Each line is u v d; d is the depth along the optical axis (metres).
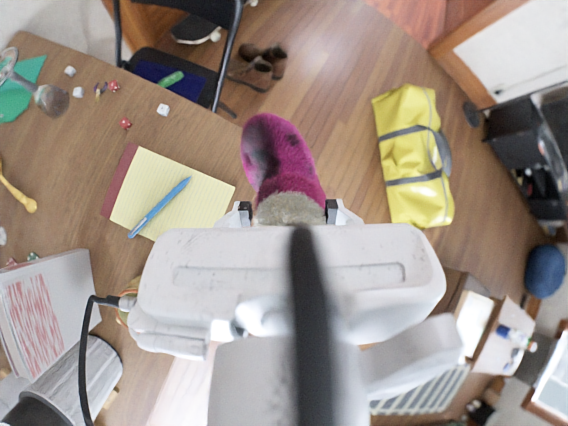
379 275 0.125
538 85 0.927
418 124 0.948
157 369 0.329
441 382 1.476
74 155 0.294
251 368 0.071
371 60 1.252
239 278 0.129
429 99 0.946
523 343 0.977
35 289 0.168
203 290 0.119
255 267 0.132
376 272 0.127
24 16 0.223
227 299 0.114
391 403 1.342
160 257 0.139
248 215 0.195
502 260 1.625
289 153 0.230
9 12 0.174
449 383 1.511
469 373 1.599
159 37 0.948
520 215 1.719
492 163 1.558
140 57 0.558
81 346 0.098
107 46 0.606
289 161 0.226
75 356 0.227
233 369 0.074
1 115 0.234
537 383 1.175
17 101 0.246
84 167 0.300
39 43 0.248
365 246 0.141
